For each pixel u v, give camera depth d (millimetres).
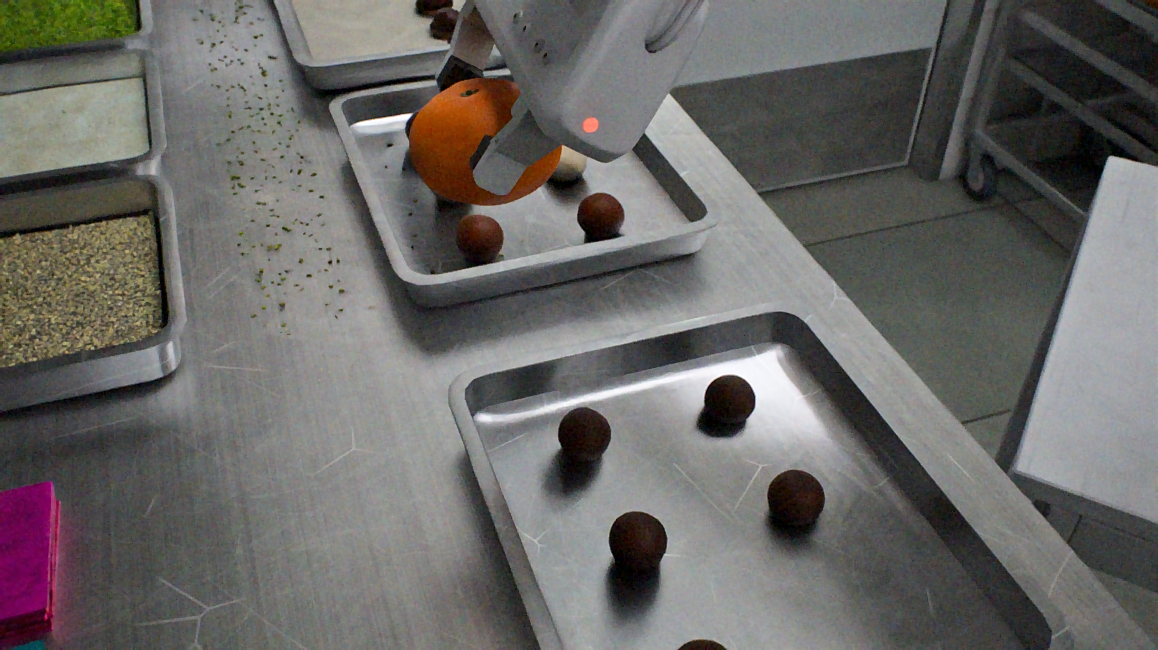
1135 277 726
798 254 720
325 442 579
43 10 975
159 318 637
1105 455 597
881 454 560
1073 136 2482
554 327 657
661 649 478
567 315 666
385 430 586
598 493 548
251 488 553
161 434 582
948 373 1917
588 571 510
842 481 557
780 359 631
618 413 594
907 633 486
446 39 959
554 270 676
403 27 977
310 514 540
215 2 1028
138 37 886
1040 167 2474
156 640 482
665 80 390
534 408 595
